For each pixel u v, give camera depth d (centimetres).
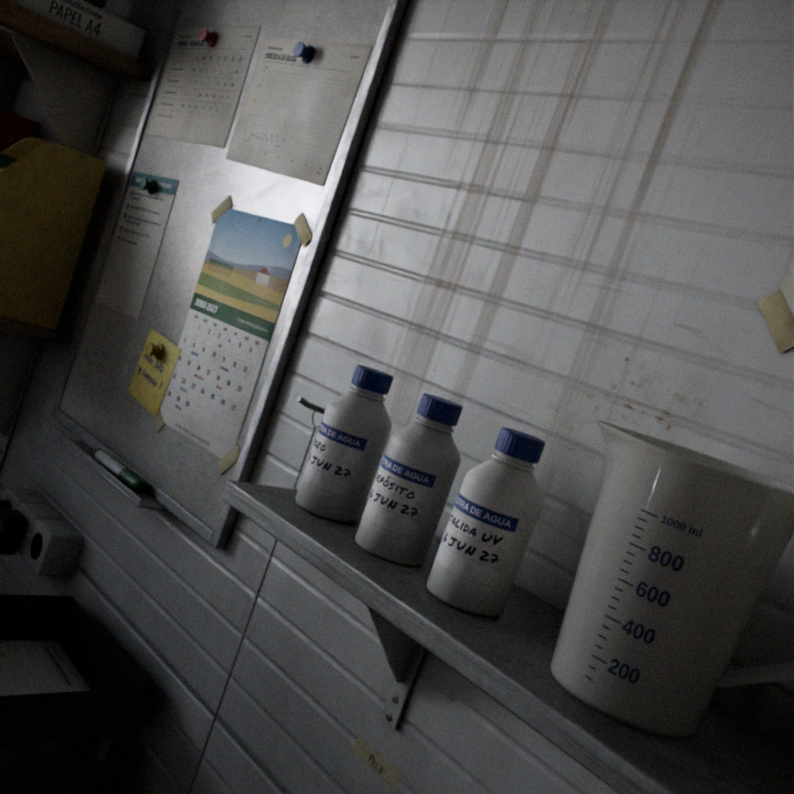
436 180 98.5
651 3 82.7
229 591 111.3
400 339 97.9
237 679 107.2
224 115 129.5
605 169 82.9
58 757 118.6
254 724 103.7
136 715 114.4
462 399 90.3
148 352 129.7
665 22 81.3
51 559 137.0
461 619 66.6
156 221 138.3
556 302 84.1
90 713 110.1
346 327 104.6
